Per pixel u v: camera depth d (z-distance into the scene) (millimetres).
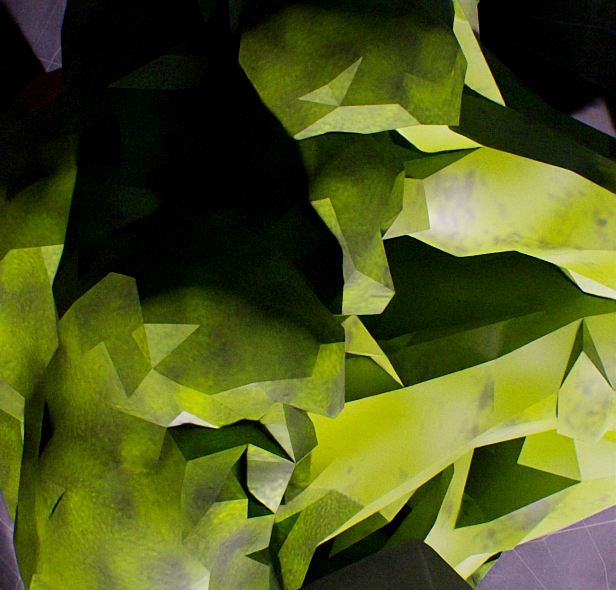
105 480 181
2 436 226
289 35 190
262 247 182
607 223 208
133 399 179
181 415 180
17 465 224
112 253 184
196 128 202
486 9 298
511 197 204
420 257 229
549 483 242
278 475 186
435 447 213
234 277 178
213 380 175
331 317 184
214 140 200
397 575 115
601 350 217
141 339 177
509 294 225
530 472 245
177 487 178
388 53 187
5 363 200
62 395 188
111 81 200
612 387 217
